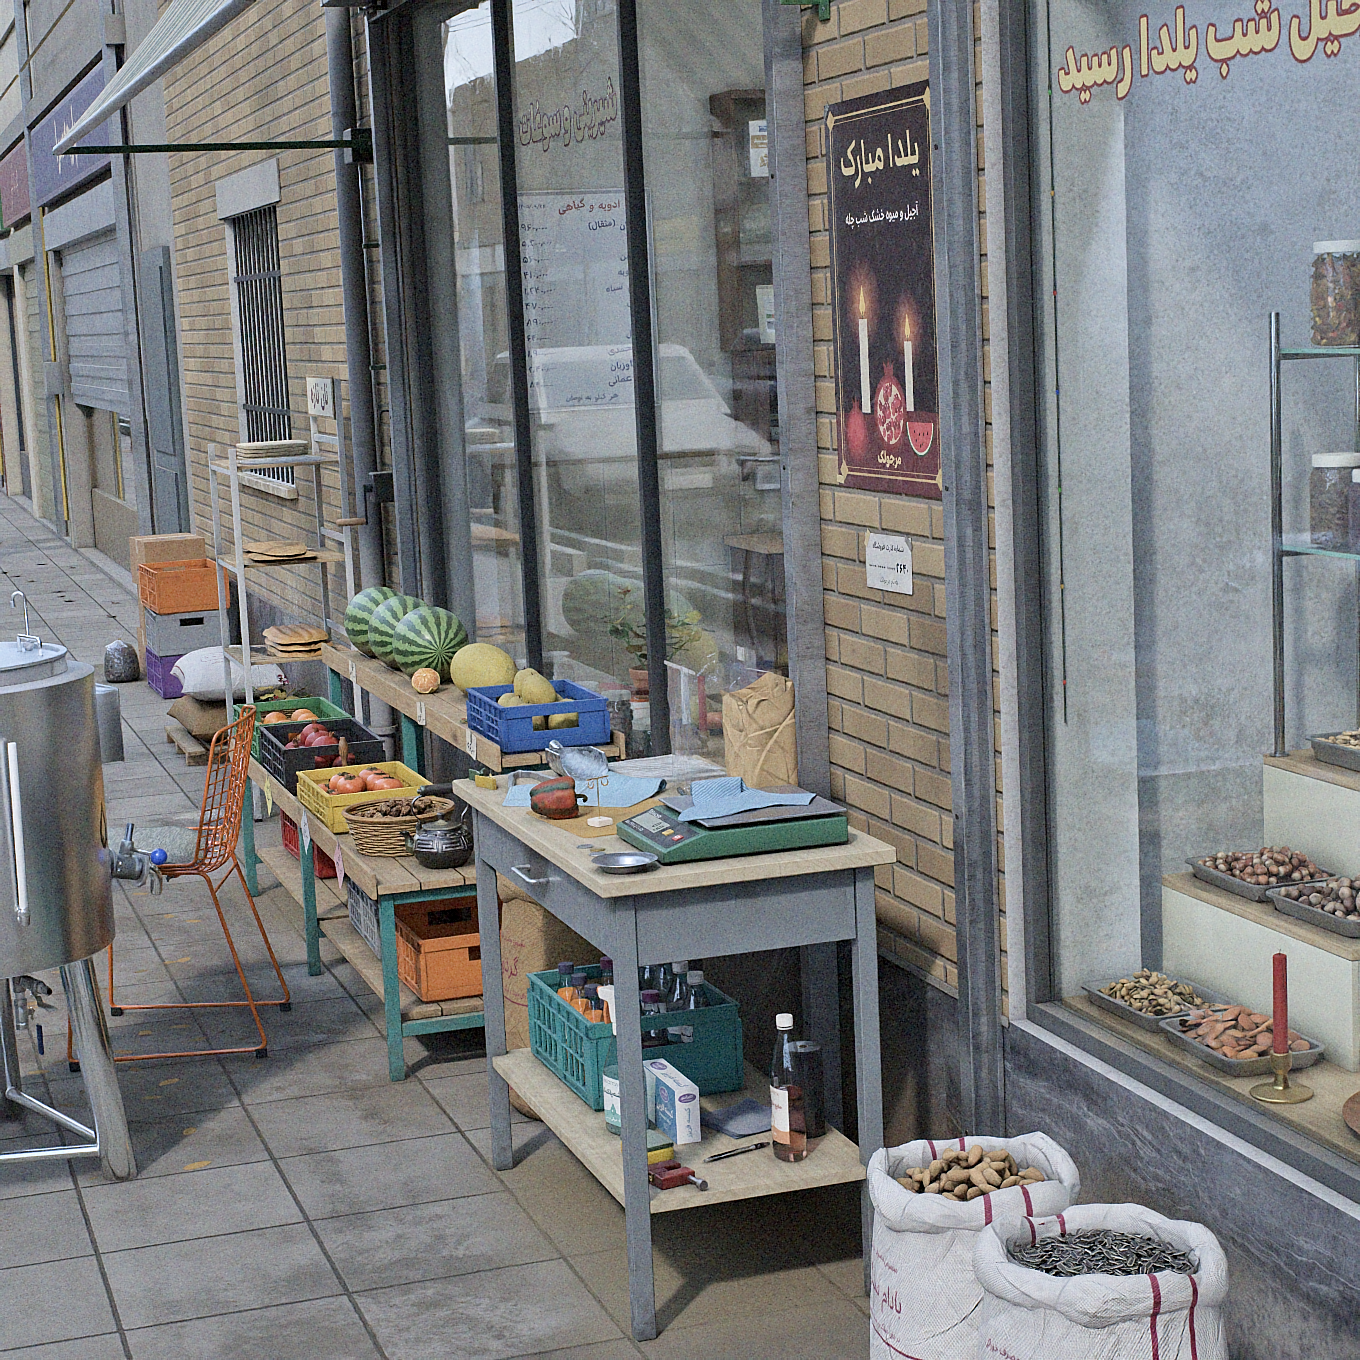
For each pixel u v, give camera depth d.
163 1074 5.961
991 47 4.079
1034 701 4.207
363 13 8.042
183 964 6.983
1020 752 4.241
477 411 7.676
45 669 5.152
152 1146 5.440
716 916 4.248
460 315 8.271
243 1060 6.044
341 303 9.212
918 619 4.518
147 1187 5.181
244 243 11.333
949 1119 4.588
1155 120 4.352
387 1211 4.978
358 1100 5.694
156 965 6.986
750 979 5.565
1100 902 4.334
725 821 4.264
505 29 7.005
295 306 10.100
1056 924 4.312
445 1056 6.002
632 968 4.205
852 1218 4.823
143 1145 5.449
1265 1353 3.590
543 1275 4.610
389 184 8.210
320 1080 5.857
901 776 4.656
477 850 5.088
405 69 8.081
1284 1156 3.551
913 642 4.549
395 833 6.012
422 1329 4.389
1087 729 4.285
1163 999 4.136
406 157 8.147
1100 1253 3.285
